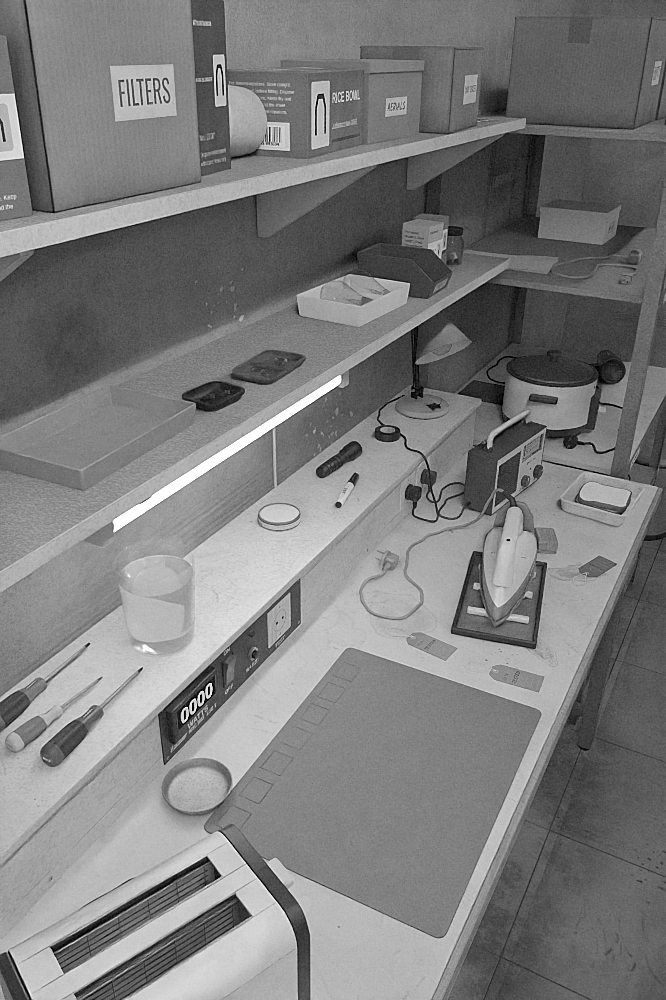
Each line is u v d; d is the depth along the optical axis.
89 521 0.923
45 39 0.760
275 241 1.575
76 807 1.108
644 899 2.068
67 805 1.090
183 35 0.915
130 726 1.164
